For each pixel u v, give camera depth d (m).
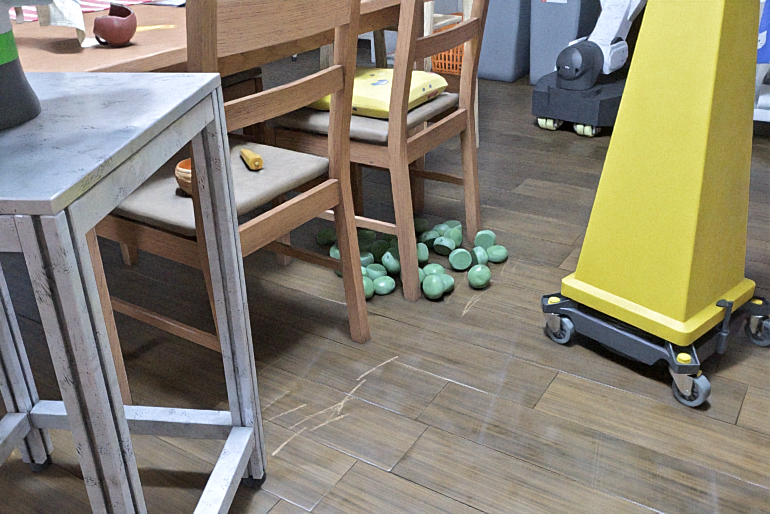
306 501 1.311
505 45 3.853
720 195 1.486
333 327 1.818
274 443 1.448
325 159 1.608
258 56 1.642
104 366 0.745
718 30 1.331
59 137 0.793
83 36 1.354
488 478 1.350
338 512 1.286
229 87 2.333
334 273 2.067
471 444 1.432
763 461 1.373
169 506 1.308
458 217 2.386
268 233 1.436
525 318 1.835
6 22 0.823
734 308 1.619
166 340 1.783
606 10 3.198
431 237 2.151
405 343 1.748
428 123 3.305
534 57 3.797
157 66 1.338
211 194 1.095
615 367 1.644
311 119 1.873
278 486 1.345
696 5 1.350
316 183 1.638
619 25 3.146
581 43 3.005
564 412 1.511
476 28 1.927
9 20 0.833
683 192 1.449
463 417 1.504
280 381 1.626
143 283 2.041
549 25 3.686
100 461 0.781
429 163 2.842
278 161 1.582
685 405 1.522
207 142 1.059
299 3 1.267
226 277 1.149
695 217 1.443
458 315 1.854
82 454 0.770
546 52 3.753
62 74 1.059
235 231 1.139
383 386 1.602
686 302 1.500
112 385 0.759
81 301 0.693
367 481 1.351
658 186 1.485
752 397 1.540
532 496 1.309
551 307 1.701
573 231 2.273
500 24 3.819
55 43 1.432
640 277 1.562
